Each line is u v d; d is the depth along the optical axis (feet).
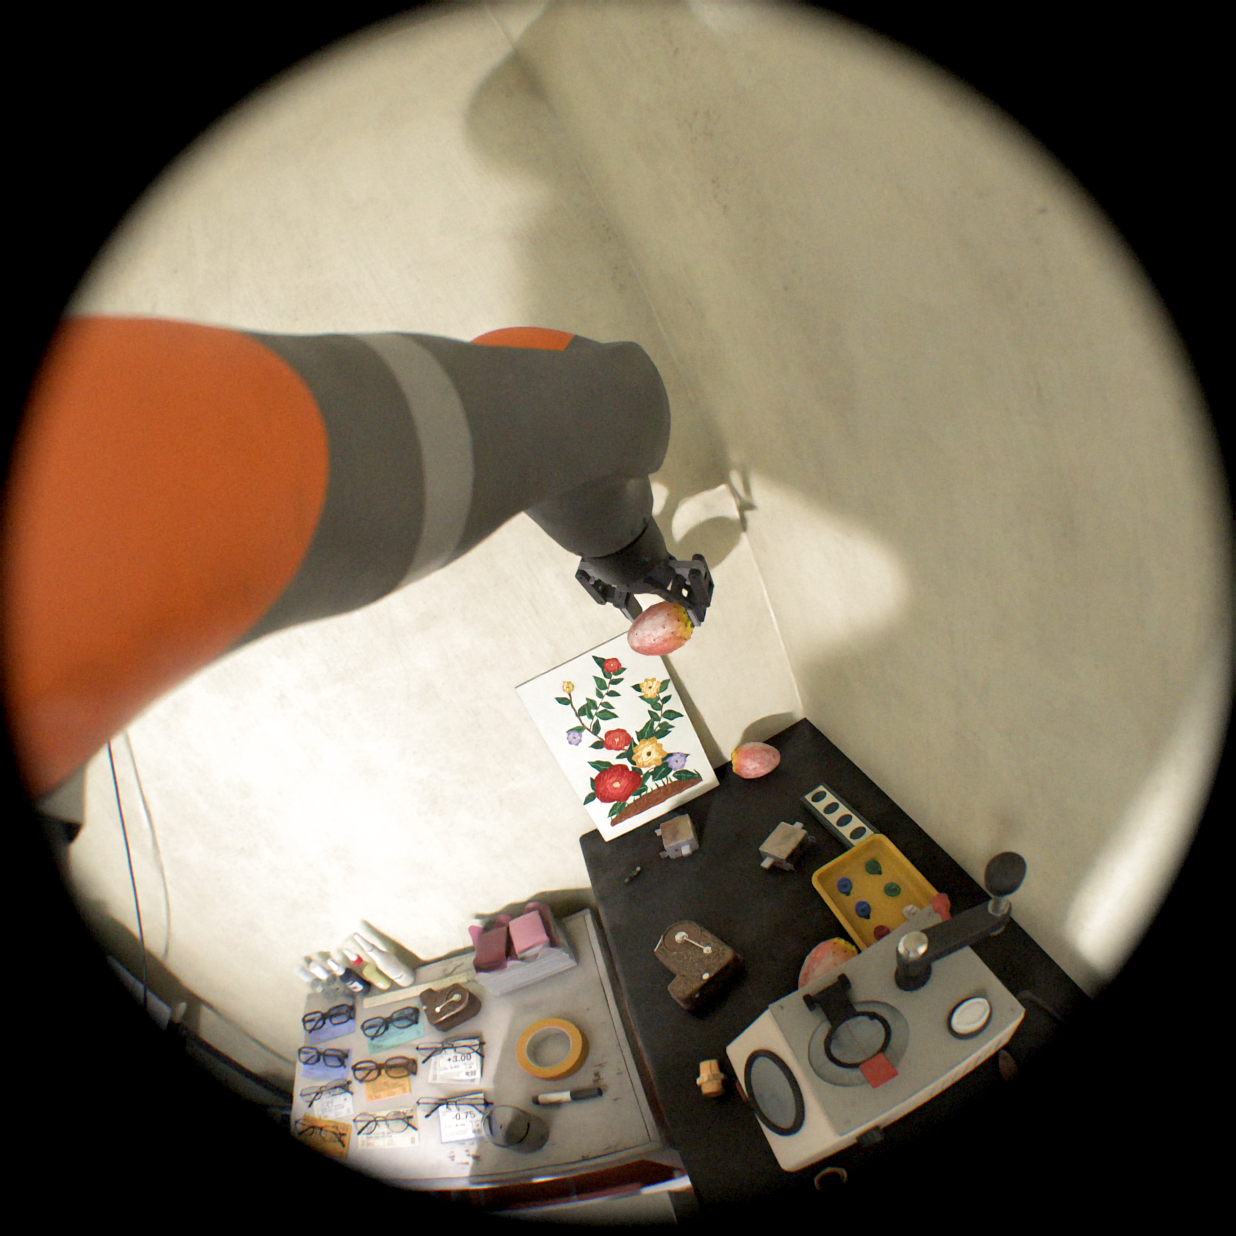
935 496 1.152
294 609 0.525
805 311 1.260
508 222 1.951
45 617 0.192
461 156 1.796
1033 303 0.609
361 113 1.589
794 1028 1.159
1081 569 0.772
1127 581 0.657
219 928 2.581
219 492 0.347
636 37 0.978
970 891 1.570
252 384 0.400
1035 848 1.164
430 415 0.718
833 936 1.725
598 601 2.063
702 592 1.822
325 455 0.508
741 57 0.770
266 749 2.353
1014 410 0.785
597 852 2.699
